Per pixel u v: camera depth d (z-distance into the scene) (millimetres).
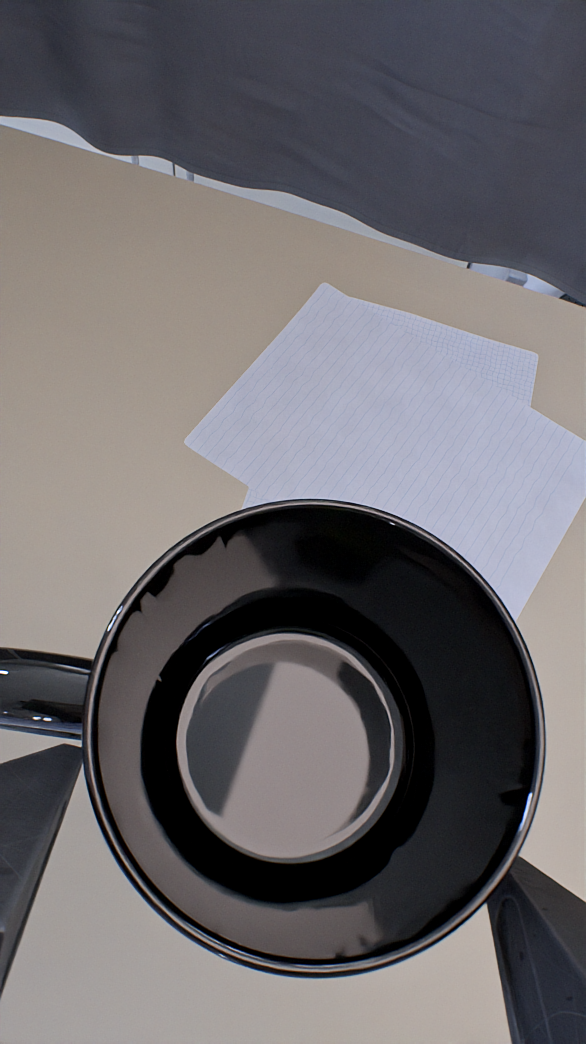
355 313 632
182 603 152
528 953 115
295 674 208
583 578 549
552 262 648
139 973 421
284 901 157
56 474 550
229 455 567
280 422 583
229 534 133
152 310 620
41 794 106
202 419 579
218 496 553
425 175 606
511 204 605
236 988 422
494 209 612
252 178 677
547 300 660
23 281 622
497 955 122
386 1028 419
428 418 595
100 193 671
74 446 561
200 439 571
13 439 559
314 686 207
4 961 86
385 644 199
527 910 117
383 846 186
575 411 612
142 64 608
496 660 134
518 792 119
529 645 524
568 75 496
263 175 673
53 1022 408
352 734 203
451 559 129
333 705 205
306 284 645
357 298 643
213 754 198
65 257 637
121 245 647
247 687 205
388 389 604
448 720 171
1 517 532
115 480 552
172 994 418
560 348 638
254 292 637
